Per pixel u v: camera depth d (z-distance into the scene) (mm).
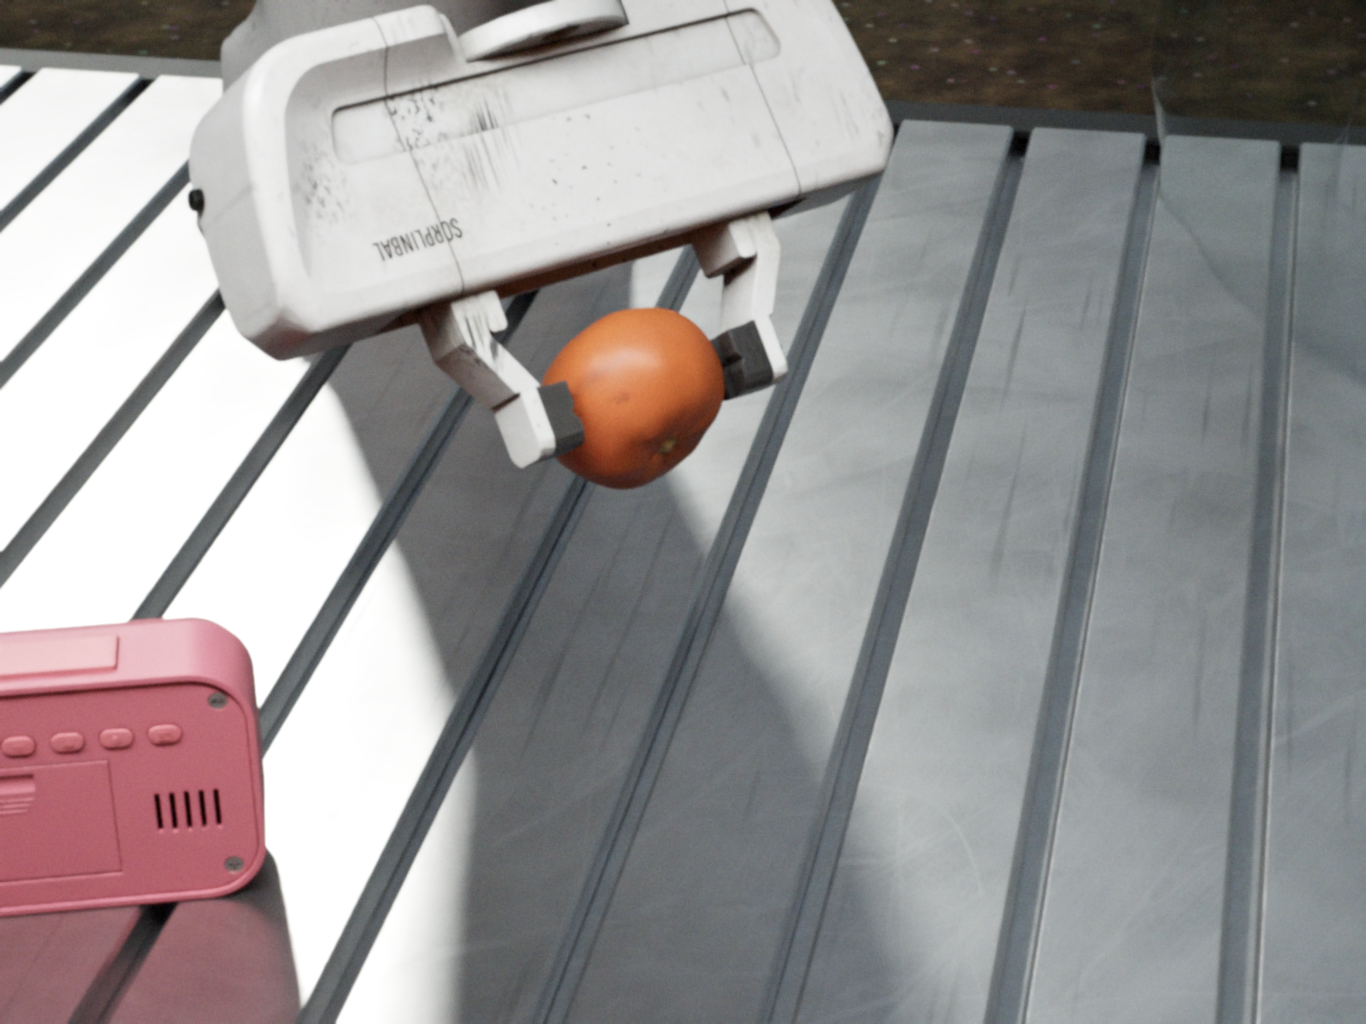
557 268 825
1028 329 1164
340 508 1042
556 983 818
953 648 954
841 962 810
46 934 826
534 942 820
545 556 1028
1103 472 1084
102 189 1303
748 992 799
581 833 865
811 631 964
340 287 759
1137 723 913
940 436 1111
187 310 1190
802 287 1202
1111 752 899
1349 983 799
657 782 888
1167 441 1078
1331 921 823
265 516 1038
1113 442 1105
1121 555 1005
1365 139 1343
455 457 1075
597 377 798
